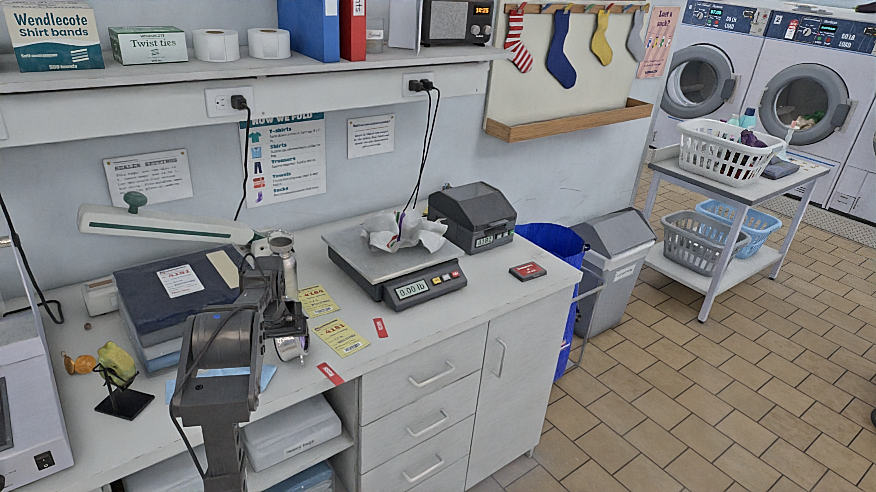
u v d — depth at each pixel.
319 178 1.876
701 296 3.442
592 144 2.773
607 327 3.042
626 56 2.605
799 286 3.646
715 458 2.313
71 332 1.358
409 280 1.562
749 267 3.404
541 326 1.812
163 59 1.264
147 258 1.636
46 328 1.364
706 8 4.829
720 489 2.177
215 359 0.635
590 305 2.850
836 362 2.954
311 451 1.451
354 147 1.910
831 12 4.276
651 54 2.747
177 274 1.349
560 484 2.141
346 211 2.011
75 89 1.134
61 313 1.408
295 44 1.504
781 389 2.729
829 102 4.234
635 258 2.826
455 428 1.752
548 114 2.439
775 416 2.559
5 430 0.978
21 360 1.140
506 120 2.292
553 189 2.732
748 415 2.552
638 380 2.707
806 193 3.400
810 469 2.300
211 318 0.644
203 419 0.588
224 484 0.631
